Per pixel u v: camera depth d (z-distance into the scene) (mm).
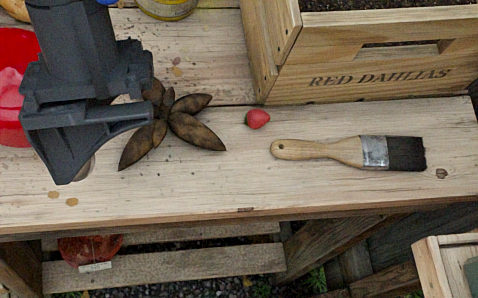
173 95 600
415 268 877
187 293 1432
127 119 409
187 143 621
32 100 401
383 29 530
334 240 1034
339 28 517
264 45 594
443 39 587
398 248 1059
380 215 854
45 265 1242
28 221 564
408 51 592
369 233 941
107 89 400
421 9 531
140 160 605
